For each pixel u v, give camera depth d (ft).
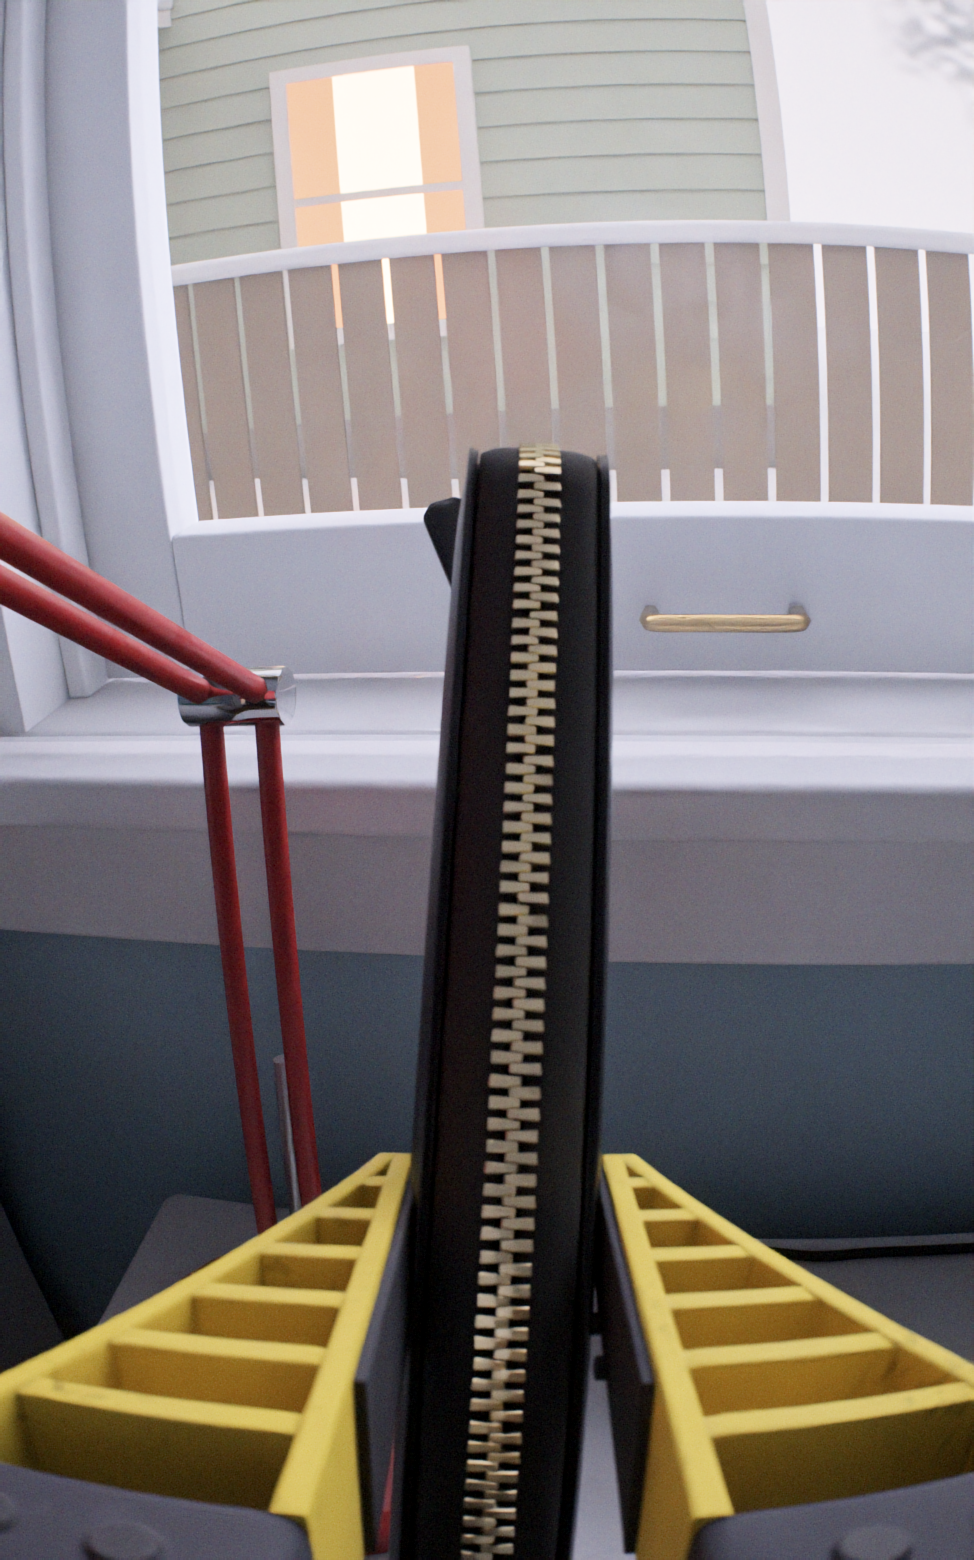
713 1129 1.615
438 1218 0.360
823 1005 1.499
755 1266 0.312
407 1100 1.690
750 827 1.242
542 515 0.446
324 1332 0.284
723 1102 1.592
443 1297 0.347
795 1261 1.506
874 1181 1.609
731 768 1.269
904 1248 1.474
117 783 1.371
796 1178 1.629
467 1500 0.315
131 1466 0.216
